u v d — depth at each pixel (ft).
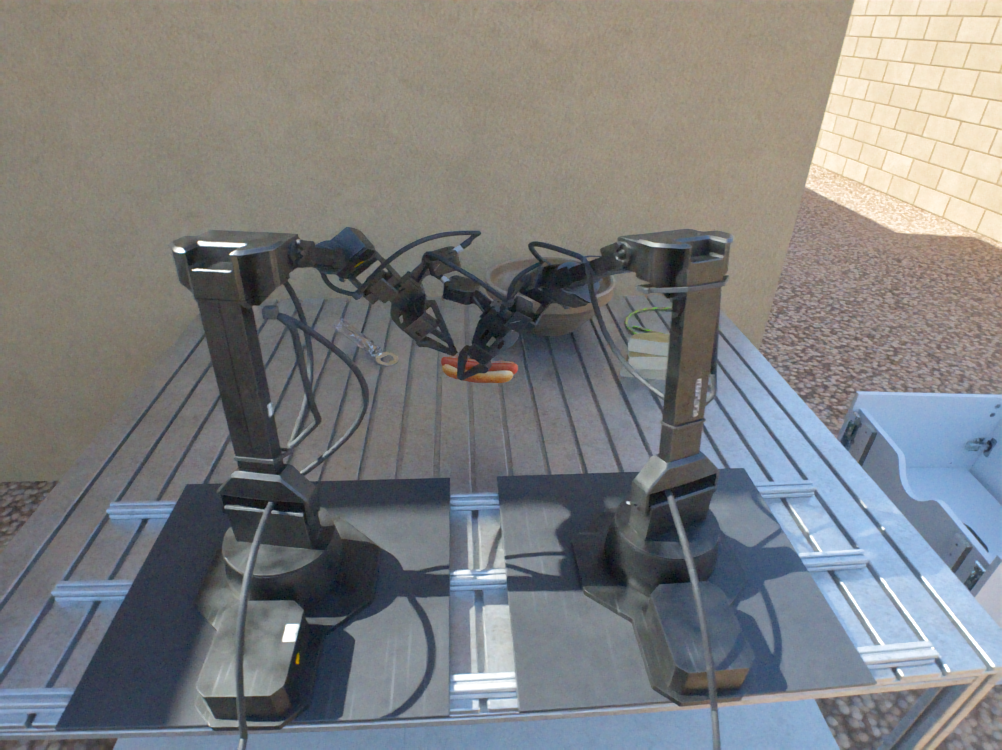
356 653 2.164
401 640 2.217
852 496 3.119
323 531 2.333
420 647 2.194
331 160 4.792
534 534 2.701
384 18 4.263
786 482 3.070
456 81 4.541
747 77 4.678
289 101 4.520
